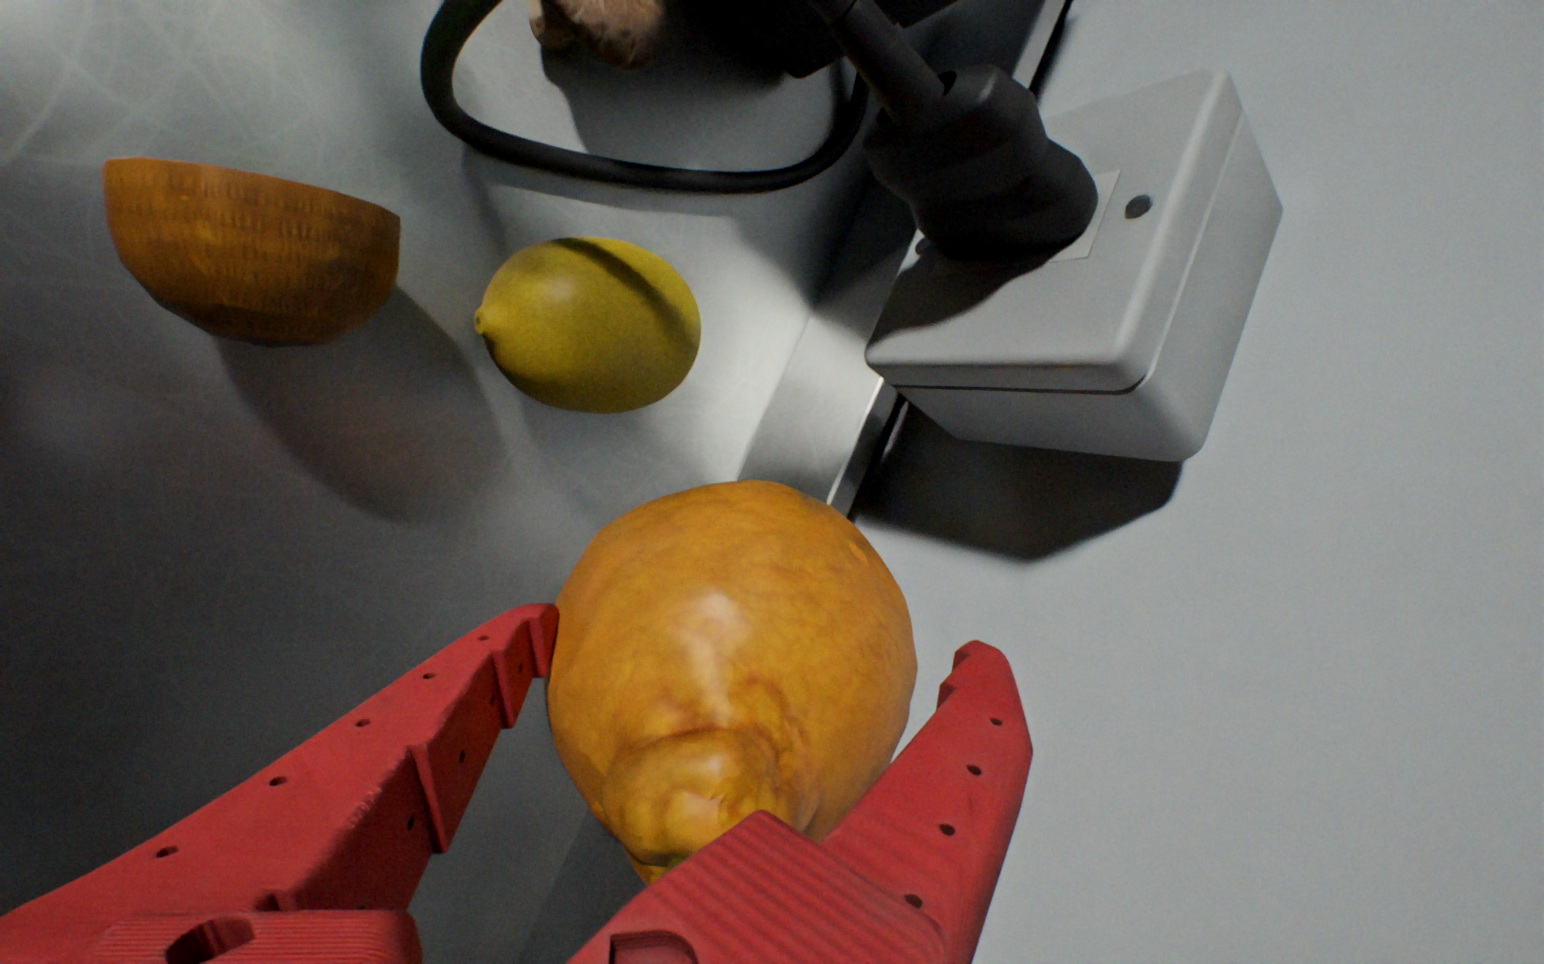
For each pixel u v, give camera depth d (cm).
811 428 26.0
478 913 24.1
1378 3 19.5
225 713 19.0
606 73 23.0
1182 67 23.7
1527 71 16.1
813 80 28.1
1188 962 13.7
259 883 5.8
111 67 16.1
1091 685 17.3
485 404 22.1
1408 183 16.9
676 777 8.5
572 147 22.6
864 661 10.5
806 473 25.1
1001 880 16.8
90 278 16.3
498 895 24.5
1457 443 14.1
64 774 17.2
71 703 17.1
